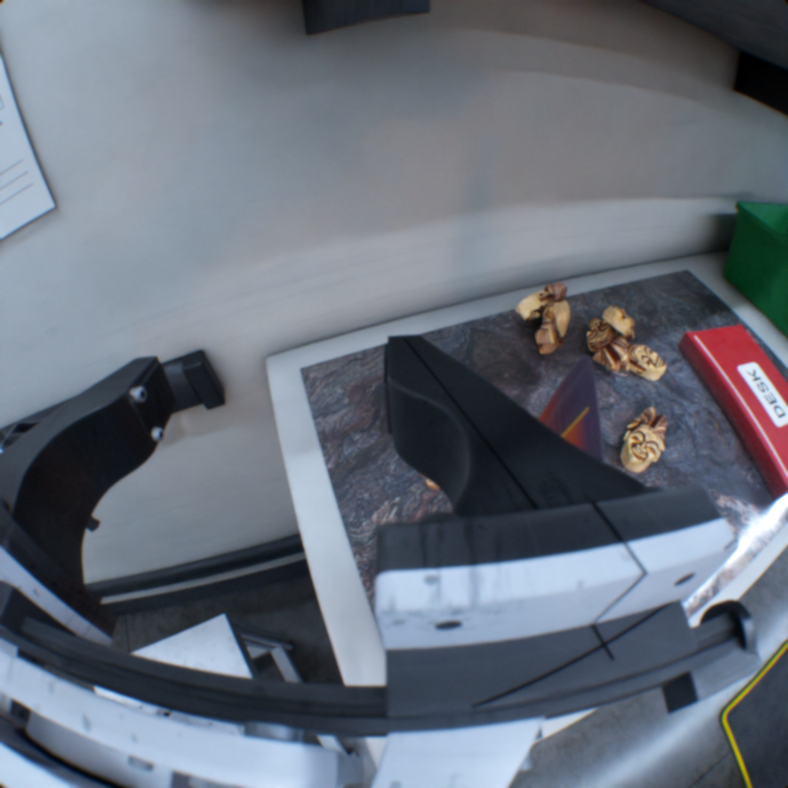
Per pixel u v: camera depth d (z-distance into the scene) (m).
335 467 0.396
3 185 0.217
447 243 0.476
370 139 0.349
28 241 0.273
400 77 0.306
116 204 0.298
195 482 0.657
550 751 0.774
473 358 0.479
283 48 0.253
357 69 0.289
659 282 0.575
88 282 0.340
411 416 0.082
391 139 0.355
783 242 0.416
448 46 0.289
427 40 0.281
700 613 0.263
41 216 0.265
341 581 0.324
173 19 0.195
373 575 0.325
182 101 0.256
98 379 0.431
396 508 0.365
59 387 0.411
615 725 0.787
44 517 0.062
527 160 0.415
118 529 0.686
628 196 0.497
